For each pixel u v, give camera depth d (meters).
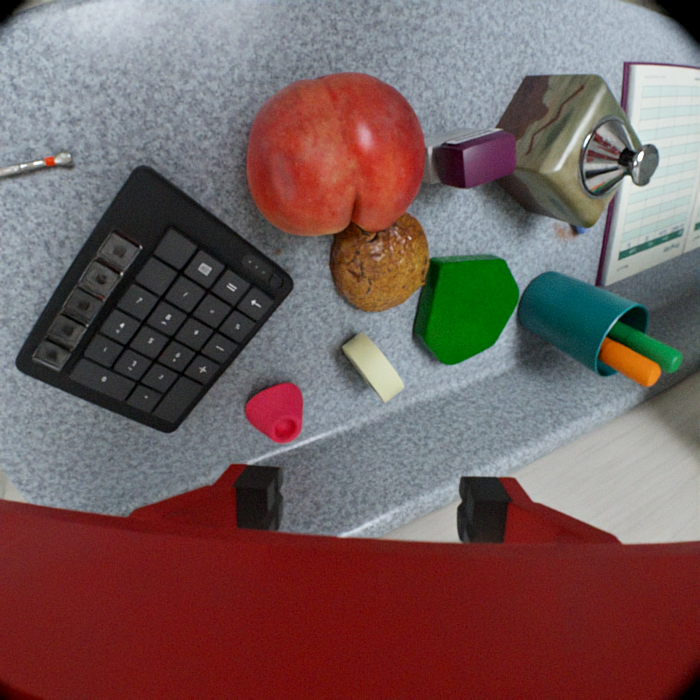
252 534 0.067
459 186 0.243
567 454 0.353
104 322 0.233
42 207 0.208
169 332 0.249
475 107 0.280
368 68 0.241
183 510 0.089
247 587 0.054
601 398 0.375
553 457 0.353
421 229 0.288
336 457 0.351
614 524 0.291
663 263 0.468
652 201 0.389
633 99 0.319
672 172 0.382
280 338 0.307
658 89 0.324
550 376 0.411
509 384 0.407
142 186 0.208
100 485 0.304
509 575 0.056
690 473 0.317
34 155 0.195
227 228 0.237
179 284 0.236
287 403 0.314
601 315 0.319
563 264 0.393
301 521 0.302
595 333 0.319
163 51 0.197
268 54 0.217
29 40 0.168
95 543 0.061
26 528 0.063
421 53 0.248
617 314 0.310
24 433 0.261
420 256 0.291
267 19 0.208
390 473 0.331
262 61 0.218
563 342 0.352
